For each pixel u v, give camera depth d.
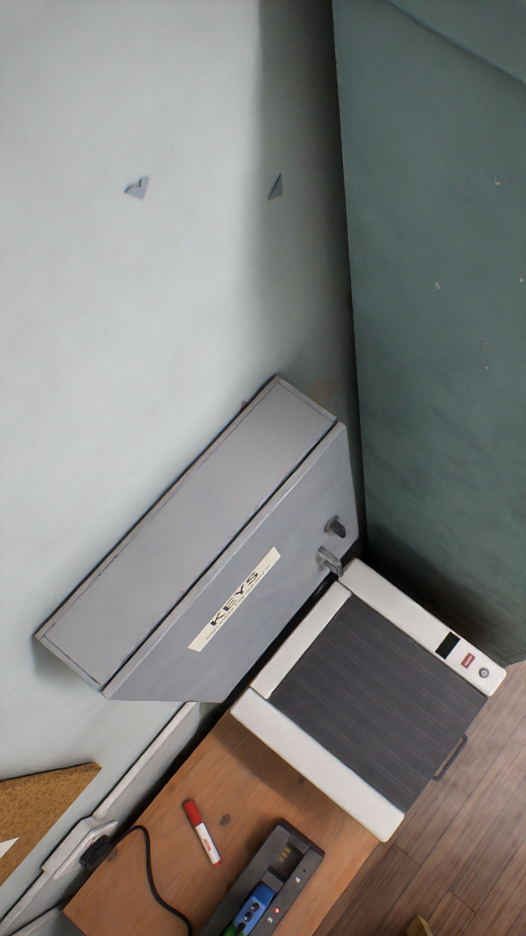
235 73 0.316
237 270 0.415
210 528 0.507
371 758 0.981
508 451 0.565
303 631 1.023
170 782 1.149
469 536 0.837
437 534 0.928
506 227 0.348
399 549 1.170
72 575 0.482
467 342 0.466
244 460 0.524
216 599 0.536
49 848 0.883
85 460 0.408
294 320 0.520
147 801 1.226
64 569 0.467
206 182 0.344
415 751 0.983
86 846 0.911
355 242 0.455
